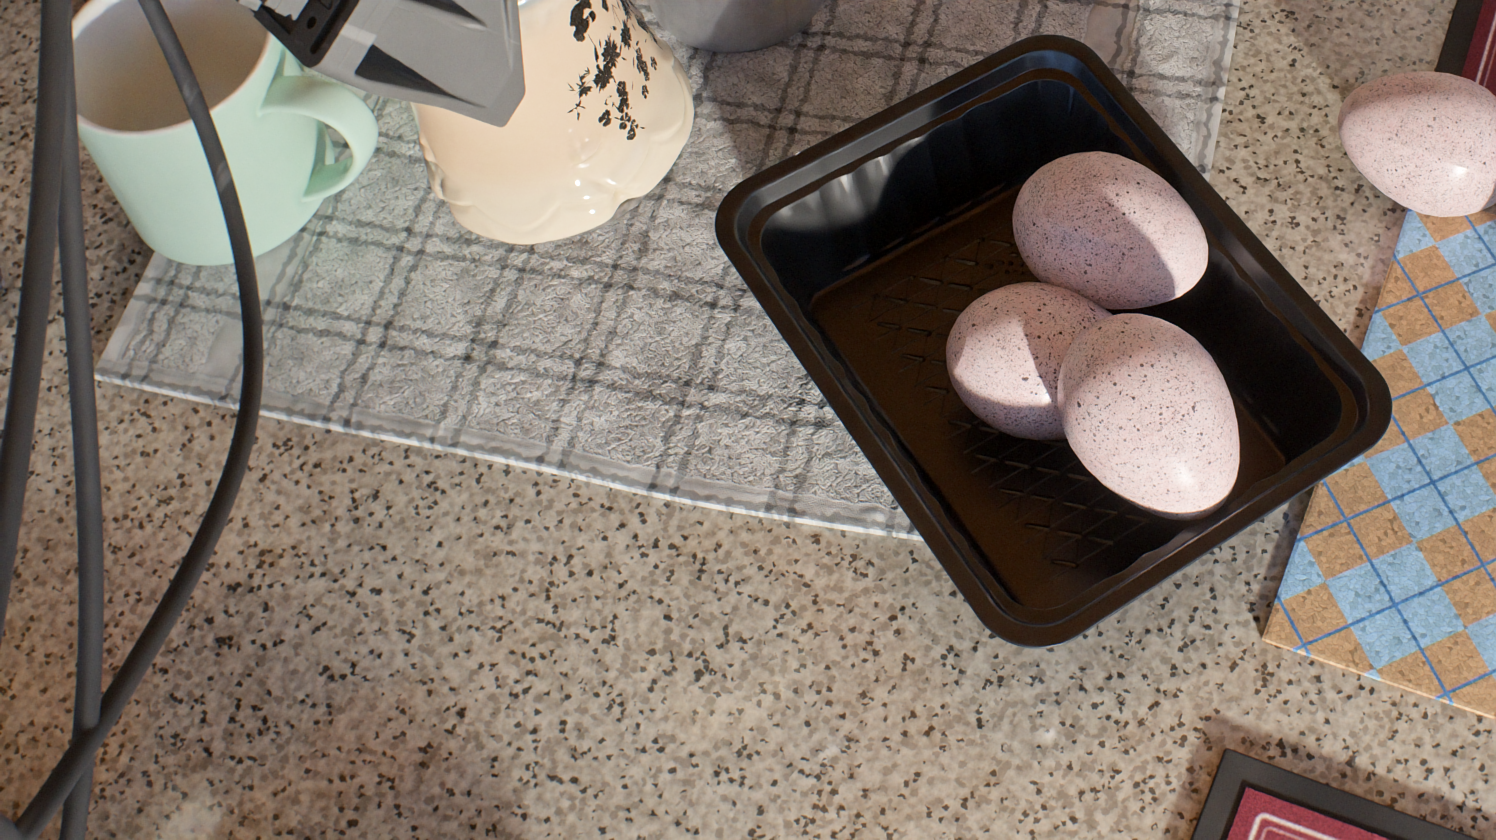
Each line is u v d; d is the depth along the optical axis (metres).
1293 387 0.730
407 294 0.777
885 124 0.768
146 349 0.755
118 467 0.726
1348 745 0.676
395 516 0.719
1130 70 0.860
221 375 0.749
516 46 0.510
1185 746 0.675
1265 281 0.732
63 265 0.346
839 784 0.662
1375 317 0.786
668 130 0.570
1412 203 0.795
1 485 0.292
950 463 0.737
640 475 0.730
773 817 0.654
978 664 0.692
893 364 0.763
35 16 0.868
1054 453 0.741
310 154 0.783
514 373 0.756
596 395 0.751
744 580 0.709
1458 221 0.817
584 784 0.658
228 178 0.457
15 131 0.826
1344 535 0.725
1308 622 0.703
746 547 0.718
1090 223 0.719
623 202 0.581
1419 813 0.661
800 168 0.753
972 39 0.869
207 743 0.660
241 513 0.717
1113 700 0.685
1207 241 0.749
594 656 0.688
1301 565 0.717
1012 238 0.802
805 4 0.859
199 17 0.787
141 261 0.786
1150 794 0.663
